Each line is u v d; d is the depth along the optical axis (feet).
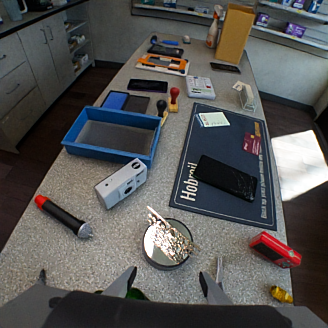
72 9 6.429
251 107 2.279
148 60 2.704
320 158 6.160
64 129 5.800
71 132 1.577
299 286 3.619
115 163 1.581
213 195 1.473
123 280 0.436
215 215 1.373
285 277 1.132
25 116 4.959
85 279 1.039
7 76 4.013
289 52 6.296
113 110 1.738
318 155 6.243
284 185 5.285
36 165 4.894
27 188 4.450
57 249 1.122
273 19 5.564
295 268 3.858
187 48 3.226
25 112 4.922
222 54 2.978
